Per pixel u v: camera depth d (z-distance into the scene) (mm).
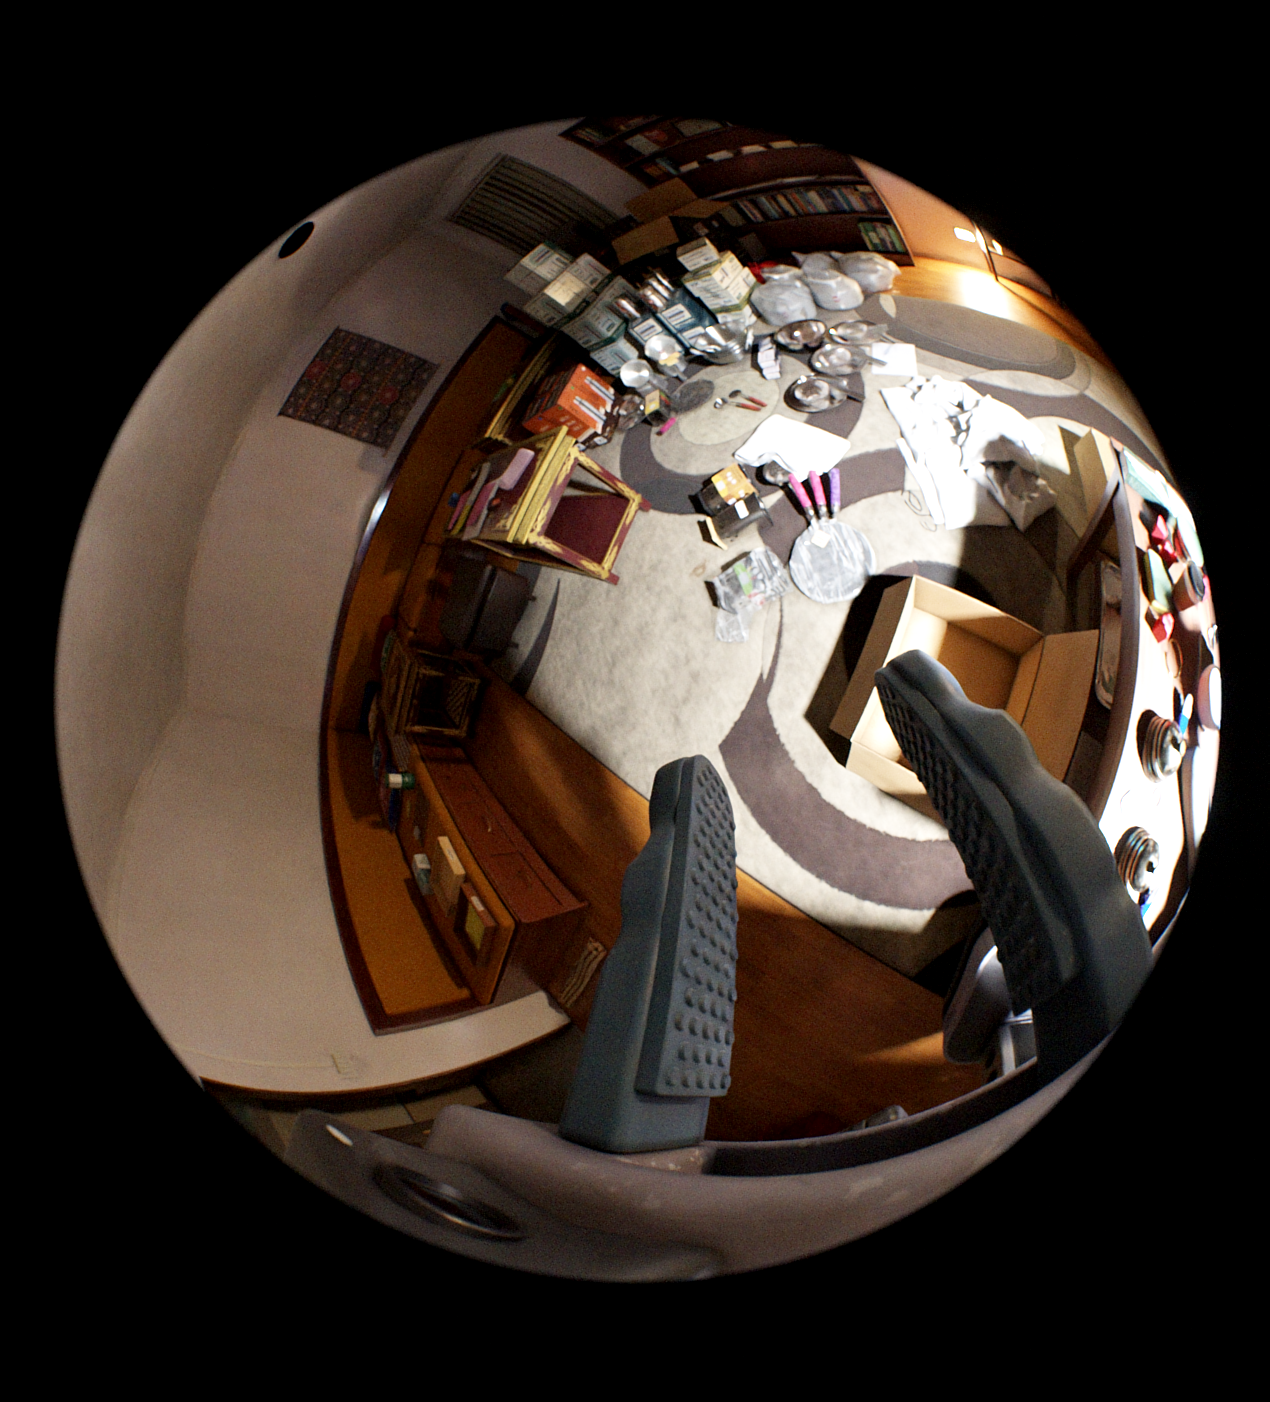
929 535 795
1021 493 498
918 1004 583
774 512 1158
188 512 806
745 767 1125
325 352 1195
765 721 1104
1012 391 440
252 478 1373
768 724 1096
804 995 833
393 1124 1021
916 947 657
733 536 1200
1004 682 630
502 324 2096
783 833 1007
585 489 1932
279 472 1560
